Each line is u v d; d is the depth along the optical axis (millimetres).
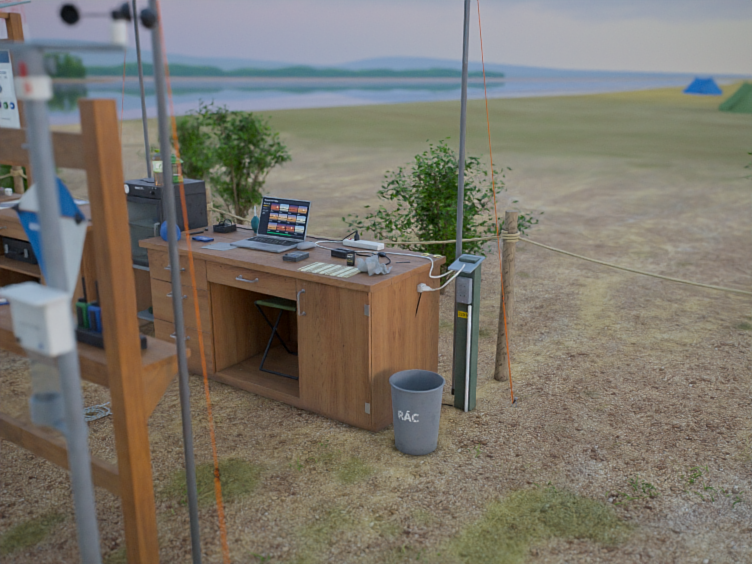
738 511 2927
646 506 2955
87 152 1990
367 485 3099
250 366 4168
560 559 2628
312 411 3776
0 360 4480
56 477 3169
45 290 1677
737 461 3307
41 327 1643
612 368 4357
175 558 2633
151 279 4207
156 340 2515
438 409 3321
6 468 3244
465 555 2648
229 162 7572
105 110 1957
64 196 2116
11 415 3751
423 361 3826
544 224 8679
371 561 2614
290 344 4513
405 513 2901
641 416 3740
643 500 2997
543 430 3587
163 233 4117
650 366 4389
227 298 4065
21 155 2219
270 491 3055
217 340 4053
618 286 6081
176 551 2672
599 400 3923
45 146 1609
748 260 6953
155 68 2068
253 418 3710
